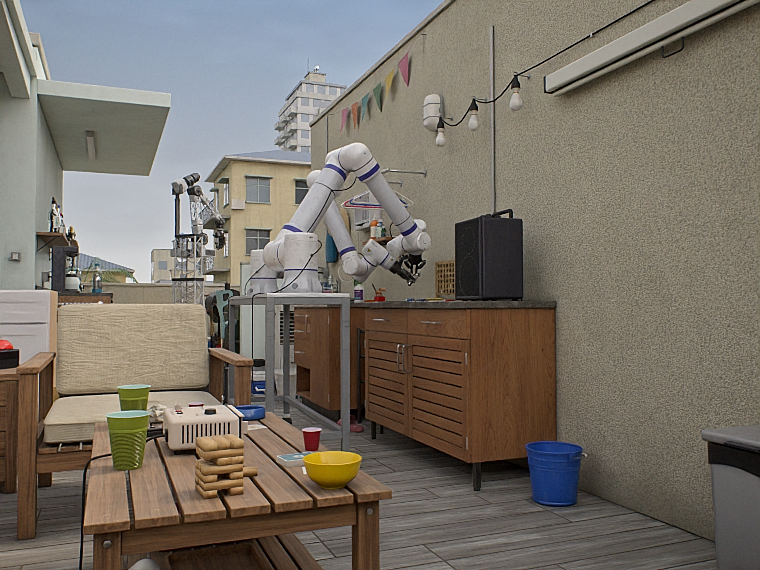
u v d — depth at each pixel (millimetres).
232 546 1706
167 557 1627
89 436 2316
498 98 3445
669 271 2385
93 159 7980
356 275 3876
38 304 3864
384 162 4867
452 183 3899
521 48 3256
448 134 3951
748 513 1709
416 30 4330
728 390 2154
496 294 2923
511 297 2946
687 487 2302
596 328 2739
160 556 1714
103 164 8570
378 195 3432
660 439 2417
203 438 1311
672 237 2373
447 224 3953
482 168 3587
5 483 2782
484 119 3572
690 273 2298
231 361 2578
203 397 2781
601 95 2723
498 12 3452
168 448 1702
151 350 2985
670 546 2161
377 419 3738
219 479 1285
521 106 3152
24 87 5453
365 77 5204
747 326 2092
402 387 3433
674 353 2360
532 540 2220
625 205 2591
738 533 1738
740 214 2118
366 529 1324
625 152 2593
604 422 2690
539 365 2944
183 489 1322
